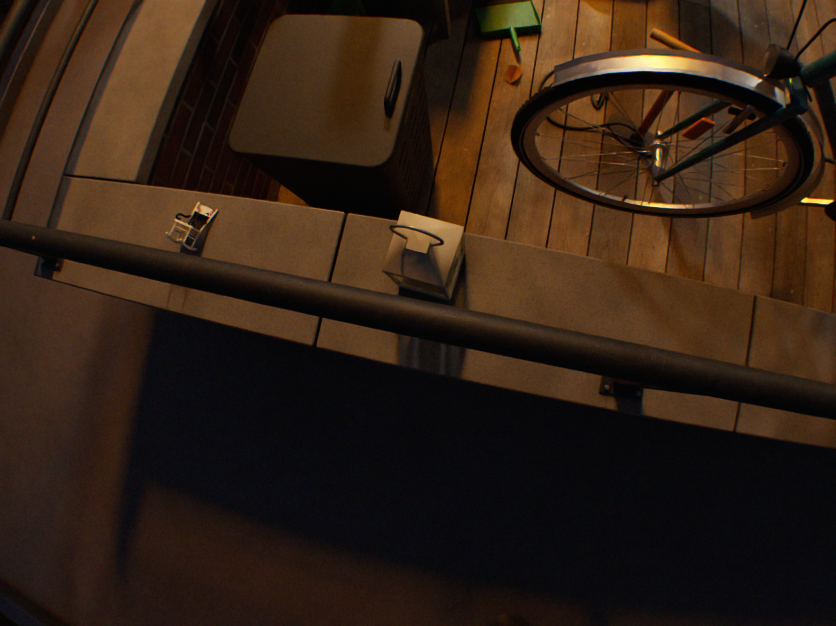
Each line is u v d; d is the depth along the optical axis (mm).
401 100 1094
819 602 1304
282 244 929
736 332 786
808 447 1402
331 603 1582
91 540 1748
